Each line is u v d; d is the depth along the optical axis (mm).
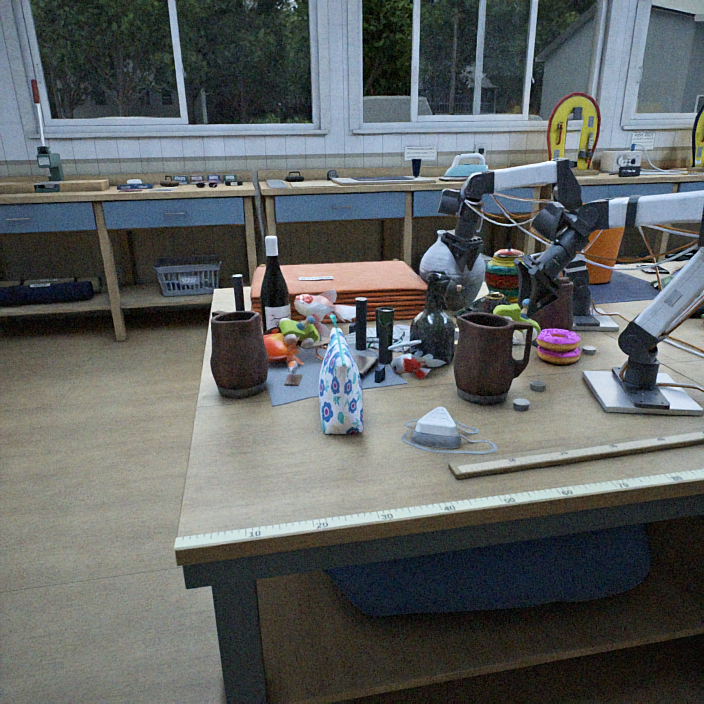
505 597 1153
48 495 1985
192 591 1556
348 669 1106
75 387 2847
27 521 1852
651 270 2355
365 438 1089
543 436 1087
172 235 3897
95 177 3666
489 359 1173
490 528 948
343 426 1089
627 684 1276
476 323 1250
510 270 1883
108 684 1294
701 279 1092
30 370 3065
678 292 1123
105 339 3522
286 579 1333
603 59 4046
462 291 1803
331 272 1939
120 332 3471
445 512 873
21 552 1713
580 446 1027
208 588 1565
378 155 3967
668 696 1247
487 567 1136
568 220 1211
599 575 1169
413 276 1882
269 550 832
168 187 3468
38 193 3241
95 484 2044
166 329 3689
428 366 1422
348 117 3844
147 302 3483
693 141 4034
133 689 1281
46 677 1313
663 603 1249
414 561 1132
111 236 3826
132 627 1444
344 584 1204
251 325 1213
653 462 996
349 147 3913
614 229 2053
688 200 1067
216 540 819
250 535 828
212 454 1042
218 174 3798
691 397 1236
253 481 959
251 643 970
